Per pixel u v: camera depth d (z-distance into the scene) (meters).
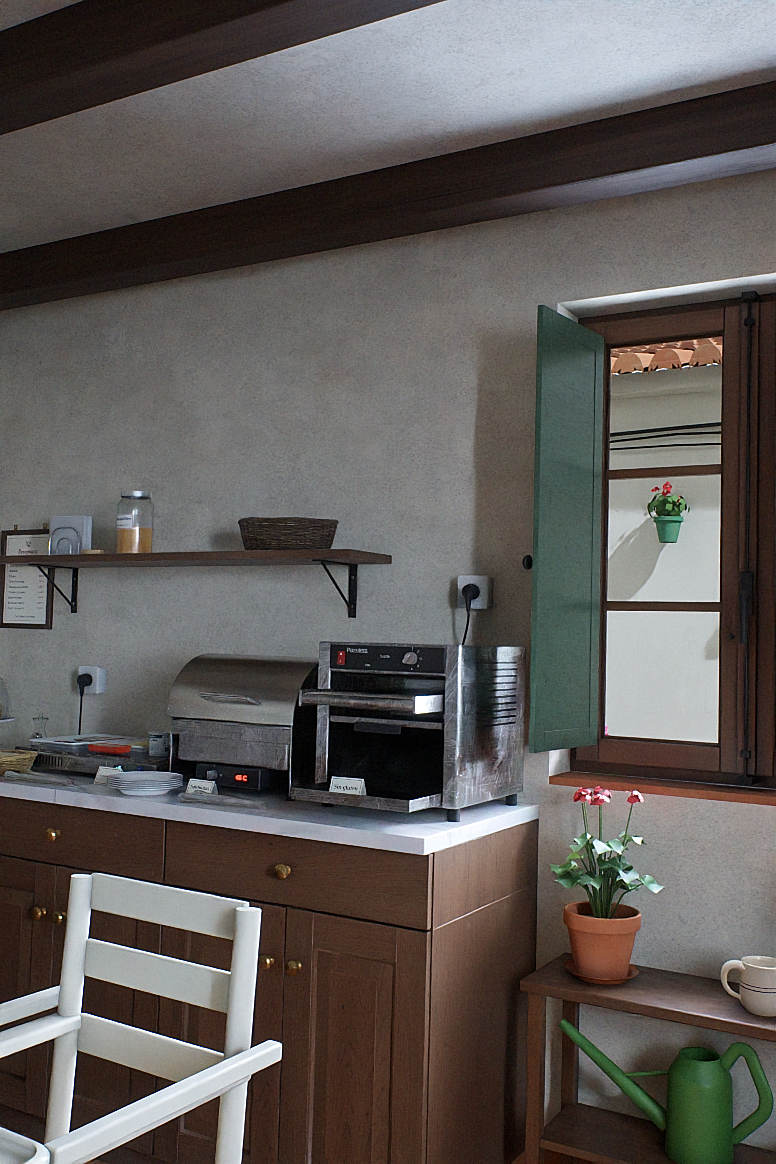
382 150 2.674
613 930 2.399
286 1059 2.377
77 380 3.644
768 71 2.261
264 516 3.217
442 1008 2.275
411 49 2.212
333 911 2.341
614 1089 2.587
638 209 2.699
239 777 2.723
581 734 2.667
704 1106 2.290
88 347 3.627
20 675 3.687
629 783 2.618
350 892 2.323
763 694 2.564
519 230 2.858
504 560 2.819
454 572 2.891
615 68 2.265
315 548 2.939
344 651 2.556
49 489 3.674
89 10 2.059
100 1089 2.642
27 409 3.754
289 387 3.202
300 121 2.536
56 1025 1.493
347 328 3.113
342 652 2.557
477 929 2.419
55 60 2.098
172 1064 1.435
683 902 2.536
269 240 2.942
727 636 2.613
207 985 1.421
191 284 3.415
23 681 3.679
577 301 2.771
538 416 2.527
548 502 2.548
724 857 2.496
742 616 2.535
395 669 2.489
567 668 2.617
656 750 2.682
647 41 2.160
